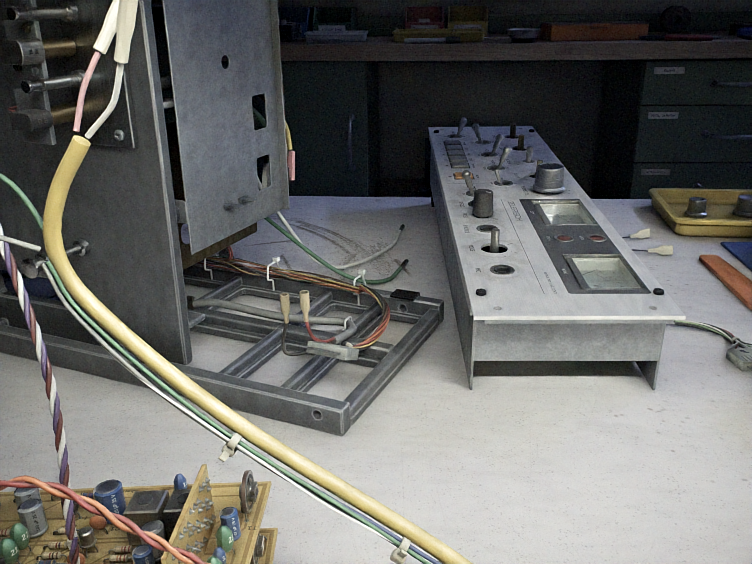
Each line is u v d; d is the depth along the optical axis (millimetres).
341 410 389
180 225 473
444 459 375
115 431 402
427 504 343
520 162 678
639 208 800
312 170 1922
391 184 2231
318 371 451
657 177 1870
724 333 502
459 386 444
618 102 2017
